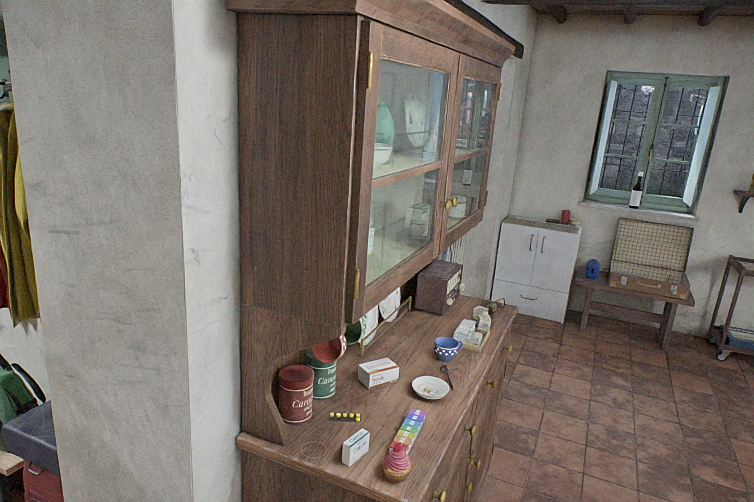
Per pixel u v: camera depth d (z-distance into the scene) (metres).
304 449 1.273
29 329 2.061
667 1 2.338
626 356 3.913
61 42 1.026
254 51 1.049
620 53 4.111
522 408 3.143
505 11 3.197
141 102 0.981
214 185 1.078
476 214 2.086
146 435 1.213
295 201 1.095
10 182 1.689
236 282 1.204
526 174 4.613
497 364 2.102
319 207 1.076
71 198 1.119
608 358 3.859
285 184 1.095
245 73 1.069
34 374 2.124
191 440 1.157
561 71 4.306
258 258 1.170
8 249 1.724
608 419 3.096
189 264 1.052
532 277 4.404
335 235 1.076
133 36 0.951
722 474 2.690
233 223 1.156
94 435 1.294
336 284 1.104
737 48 3.812
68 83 1.044
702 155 3.939
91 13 0.978
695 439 2.965
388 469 1.182
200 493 1.221
